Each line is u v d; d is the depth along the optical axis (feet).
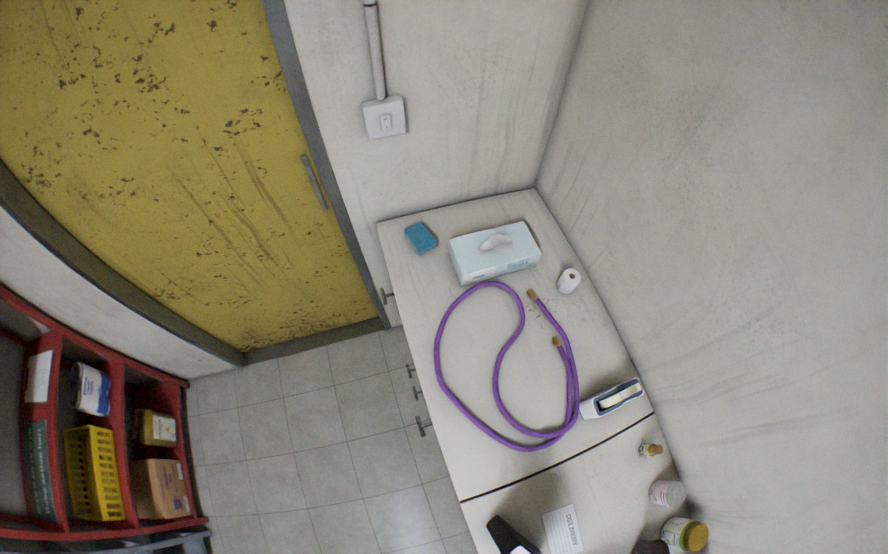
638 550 1.542
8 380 1.342
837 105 0.473
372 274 3.866
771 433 1.071
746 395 1.278
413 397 5.004
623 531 1.714
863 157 0.435
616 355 2.417
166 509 2.868
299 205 2.854
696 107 1.221
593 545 1.682
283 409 4.786
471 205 3.145
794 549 0.650
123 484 2.326
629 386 2.105
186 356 4.064
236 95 1.711
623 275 2.299
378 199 2.802
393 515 4.059
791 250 0.922
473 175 2.916
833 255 0.694
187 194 2.186
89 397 2.460
